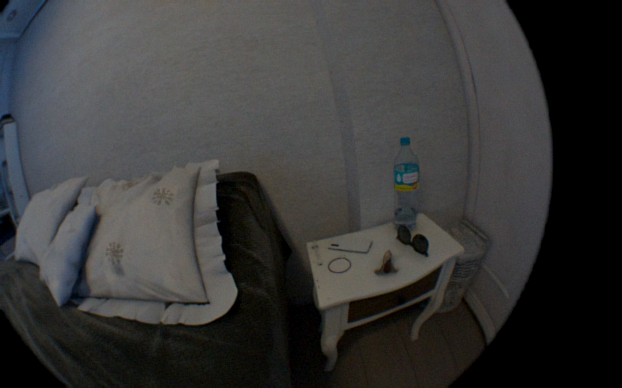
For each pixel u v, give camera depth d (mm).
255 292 410
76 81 844
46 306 267
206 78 809
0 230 696
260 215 696
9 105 928
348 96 634
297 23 741
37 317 180
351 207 813
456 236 597
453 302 501
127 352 220
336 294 448
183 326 325
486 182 495
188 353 255
